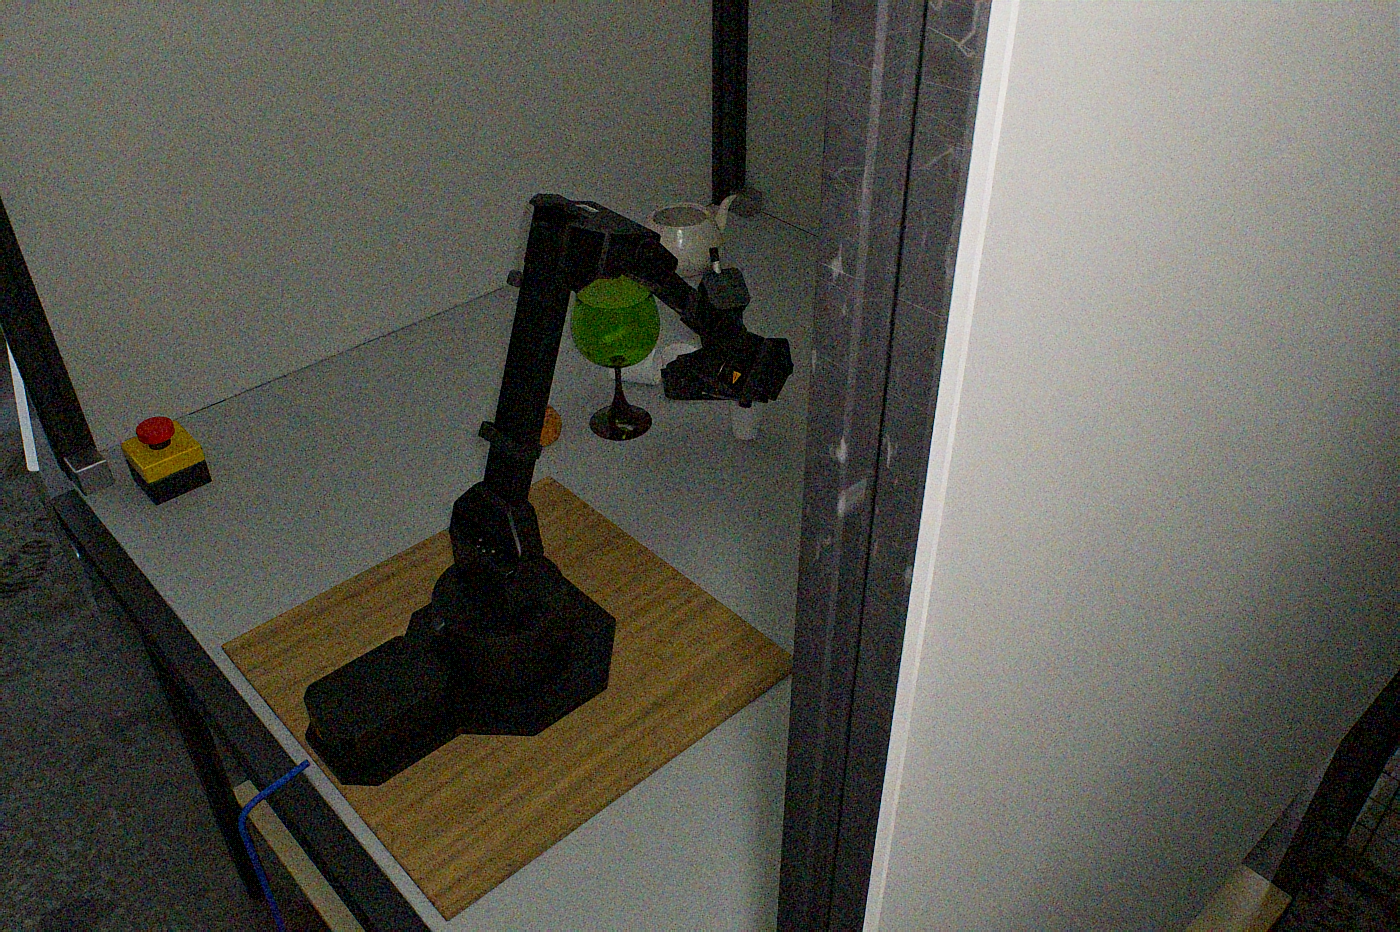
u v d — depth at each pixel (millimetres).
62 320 1336
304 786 1043
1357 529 670
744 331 1156
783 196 1905
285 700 1106
